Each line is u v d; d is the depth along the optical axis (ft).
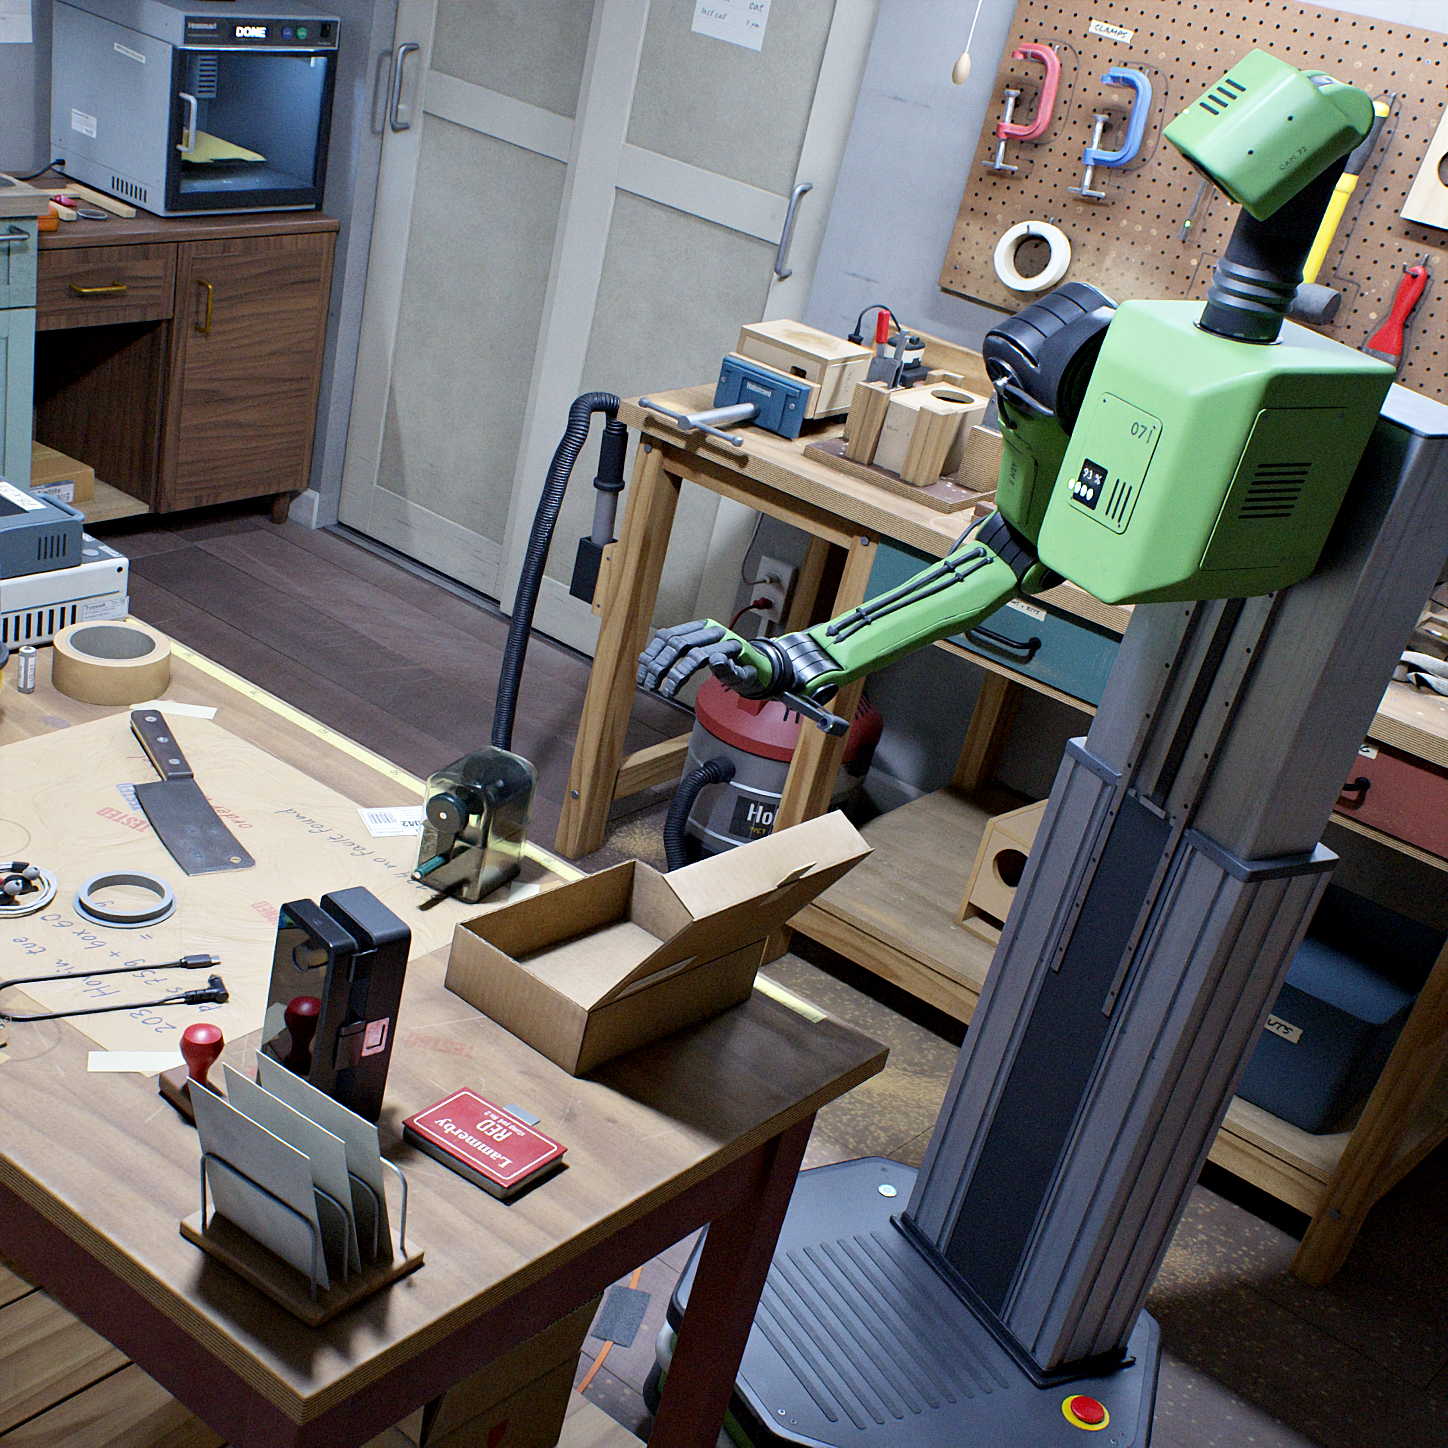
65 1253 4.891
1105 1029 6.802
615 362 12.913
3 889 5.486
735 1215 5.806
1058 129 10.462
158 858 5.816
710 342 12.408
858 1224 7.861
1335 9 9.497
